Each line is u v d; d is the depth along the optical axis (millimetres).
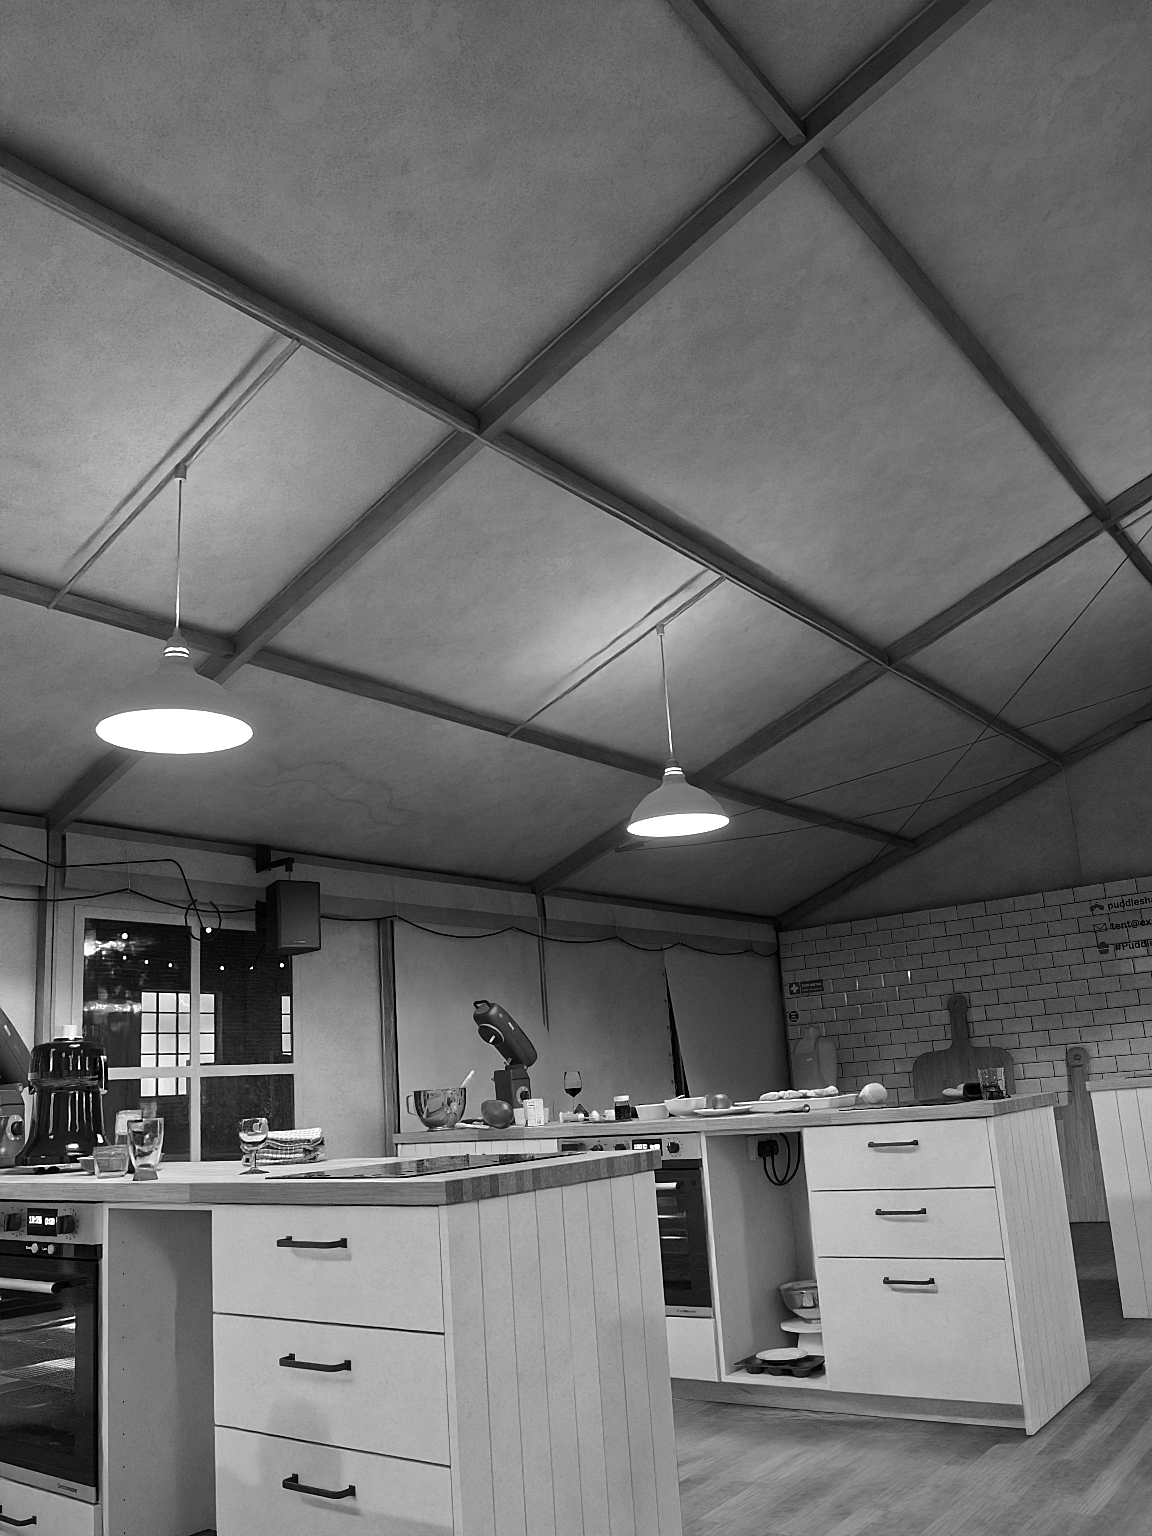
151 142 2581
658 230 3269
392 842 6005
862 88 2992
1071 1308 3800
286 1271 2178
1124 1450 3139
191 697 2996
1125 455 5125
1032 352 4284
